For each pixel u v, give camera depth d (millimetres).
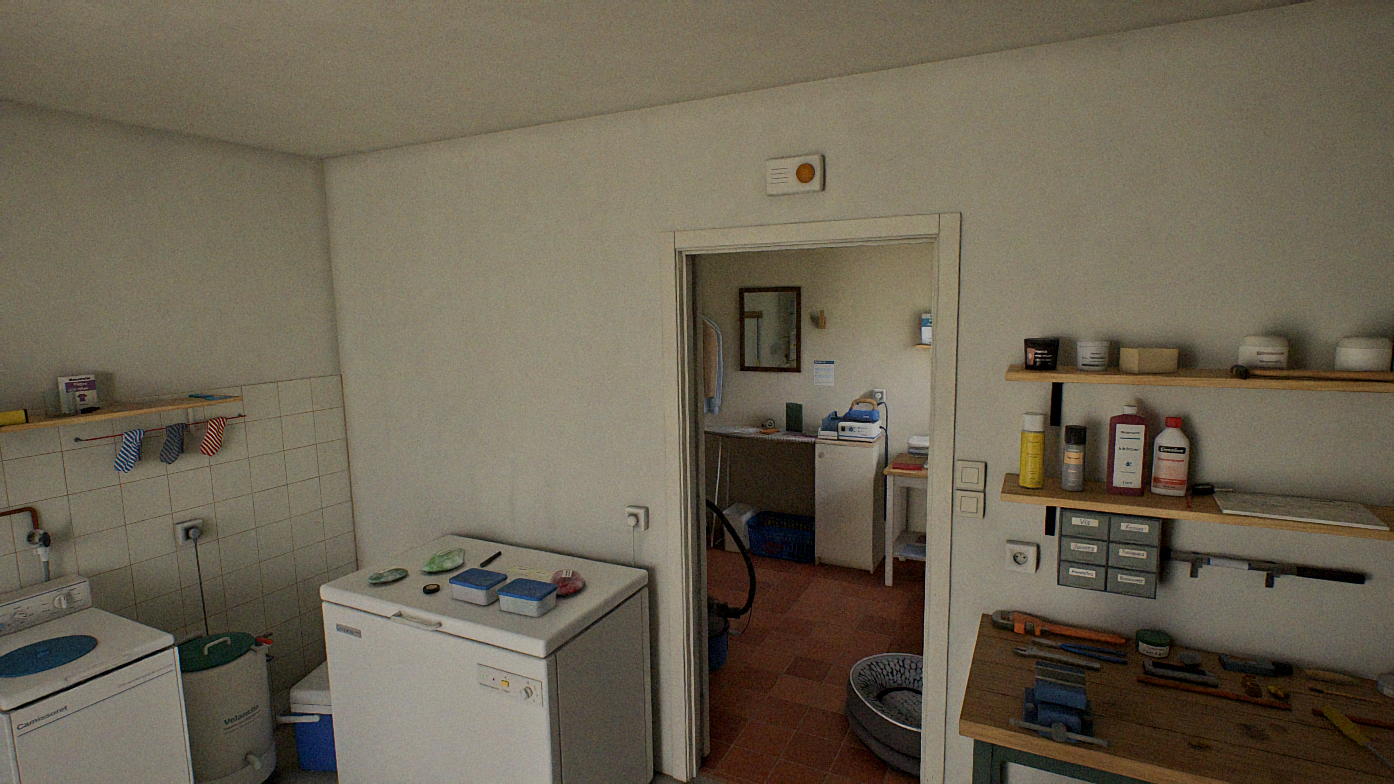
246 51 1818
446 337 2972
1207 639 1873
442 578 2514
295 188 3067
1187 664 1802
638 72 2041
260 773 2611
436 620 2220
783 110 2207
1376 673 1723
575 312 2659
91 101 2229
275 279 3005
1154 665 1783
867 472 4587
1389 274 1622
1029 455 1867
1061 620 2029
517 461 2881
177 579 2705
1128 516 1810
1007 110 1929
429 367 3039
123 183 2500
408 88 2153
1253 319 1745
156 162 2589
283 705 3110
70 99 2204
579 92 2226
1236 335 1764
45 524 2338
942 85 1994
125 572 2549
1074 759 1495
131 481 2554
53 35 1690
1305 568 1732
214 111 2367
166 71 1960
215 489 2815
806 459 5180
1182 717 1586
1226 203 1740
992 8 1630
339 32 1703
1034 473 1867
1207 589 1859
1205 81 1729
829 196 2176
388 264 3073
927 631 2206
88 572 2450
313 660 3230
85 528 2437
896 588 4439
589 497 2739
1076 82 1849
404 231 3005
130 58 1854
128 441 2494
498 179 2744
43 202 2305
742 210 2309
